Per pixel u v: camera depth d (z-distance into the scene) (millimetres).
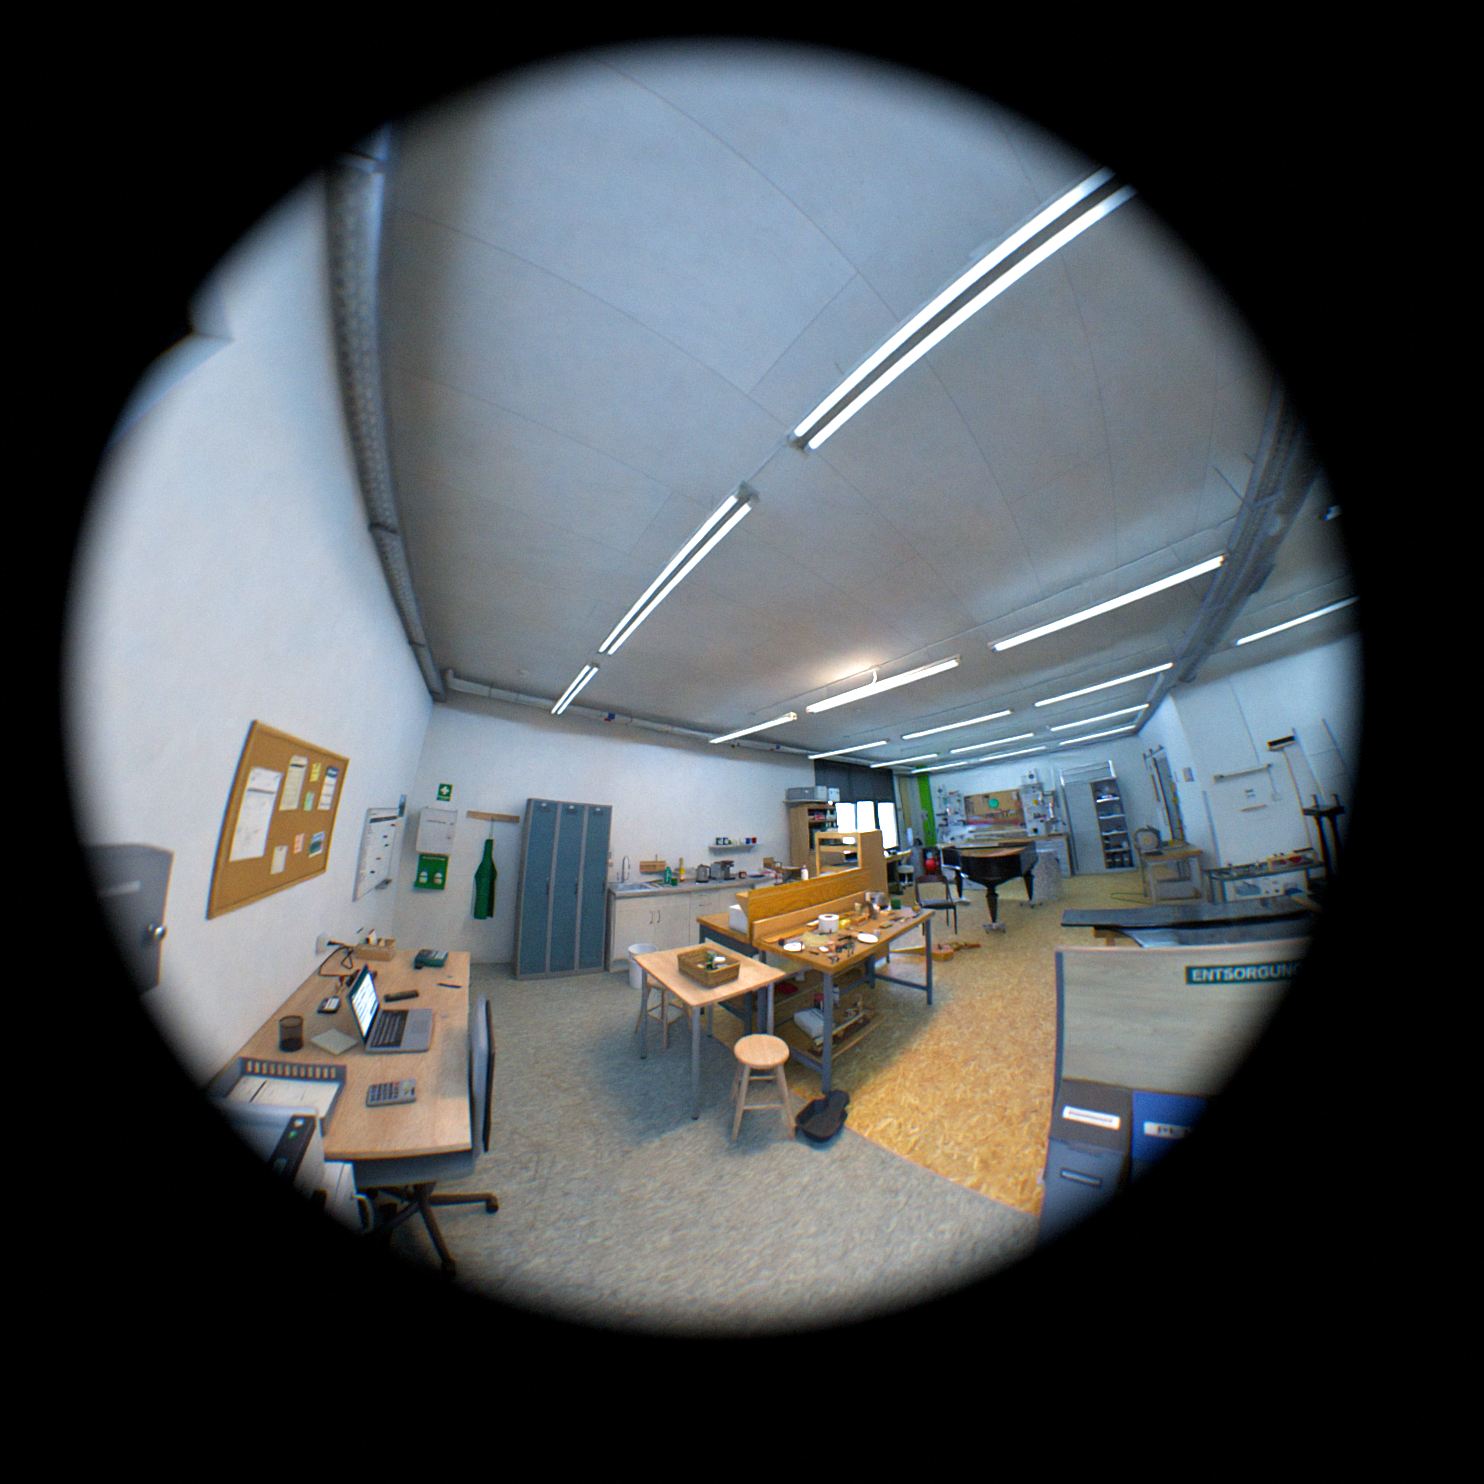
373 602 1341
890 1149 908
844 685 3402
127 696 251
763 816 5558
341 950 1225
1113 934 1424
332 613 999
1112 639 2237
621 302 712
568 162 378
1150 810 4365
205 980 364
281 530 603
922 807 8525
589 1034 1924
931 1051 1569
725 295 703
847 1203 677
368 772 1691
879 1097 1265
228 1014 406
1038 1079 1052
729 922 2430
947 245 501
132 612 242
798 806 5748
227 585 469
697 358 877
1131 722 5009
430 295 593
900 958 3175
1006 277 422
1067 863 5046
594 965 2988
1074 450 947
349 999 700
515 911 3132
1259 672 1800
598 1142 1007
